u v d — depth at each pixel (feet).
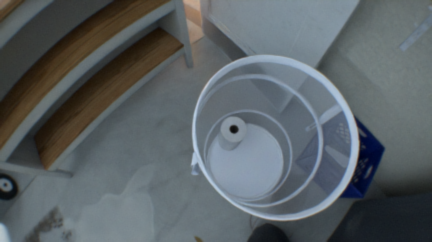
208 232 2.678
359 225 2.049
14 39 1.394
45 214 2.683
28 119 1.607
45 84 1.657
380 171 2.567
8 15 0.815
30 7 0.948
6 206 2.644
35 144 2.450
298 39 1.942
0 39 0.868
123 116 3.533
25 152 2.069
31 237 2.432
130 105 3.628
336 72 2.309
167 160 3.169
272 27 2.230
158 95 3.696
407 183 2.055
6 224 2.455
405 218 1.323
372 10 1.297
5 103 1.603
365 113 2.264
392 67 1.492
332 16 1.346
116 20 2.006
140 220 2.753
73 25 2.027
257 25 2.472
